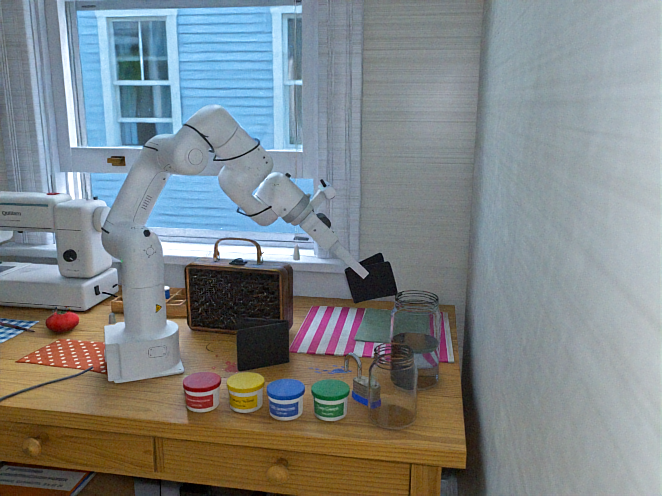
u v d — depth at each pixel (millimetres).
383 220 1589
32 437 1049
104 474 1578
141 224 1231
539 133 559
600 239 340
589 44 385
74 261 1511
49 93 1701
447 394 1085
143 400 1056
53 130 1727
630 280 285
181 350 1273
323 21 1482
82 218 1483
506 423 695
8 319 1447
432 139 1521
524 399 576
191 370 1177
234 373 1165
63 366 1188
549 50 527
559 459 417
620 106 313
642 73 282
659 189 254
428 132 1519
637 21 292
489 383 903
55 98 1722
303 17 1553
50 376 1147
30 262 1785
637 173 282
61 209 1487
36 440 1047
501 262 818
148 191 1230
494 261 910
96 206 1526
